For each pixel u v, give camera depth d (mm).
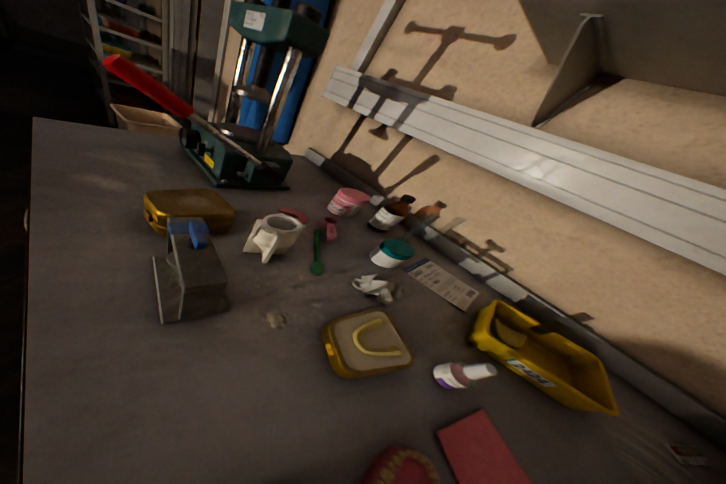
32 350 194
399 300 401
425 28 555
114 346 215
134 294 260
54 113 2008
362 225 593
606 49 318
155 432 179
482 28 482
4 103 1870
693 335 373
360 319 310
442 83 553
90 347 209
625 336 426
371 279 394
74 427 168
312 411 224
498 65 475
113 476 156
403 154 657
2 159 1349
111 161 459
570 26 300
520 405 308
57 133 477
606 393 322
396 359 278
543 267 489
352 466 201
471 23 493
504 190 510
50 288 237
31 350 194
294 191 627
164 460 169
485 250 560
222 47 1233
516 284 513
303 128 932
